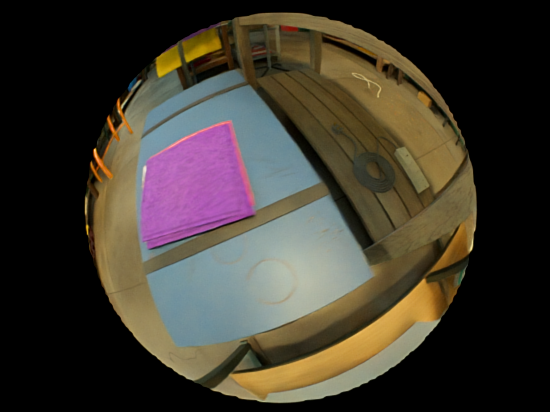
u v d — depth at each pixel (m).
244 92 0.480
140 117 1.271
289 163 0.366
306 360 0.344
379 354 0.304
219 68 1.448
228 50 1.095
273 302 0.271
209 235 0.316
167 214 0.308
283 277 0.286
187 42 0.537
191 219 0.303
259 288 0.280
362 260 0.288
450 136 1.019
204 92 0.509
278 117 1.022
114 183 0.953
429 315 0.331
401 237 0.316
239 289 0.281
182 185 0.329
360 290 0.651
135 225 0.806
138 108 1.407
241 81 0.514
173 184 0.332
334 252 0.297
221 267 0.295
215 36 0.625
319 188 0.340
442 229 0.192
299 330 0.605
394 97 1.152
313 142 0.706
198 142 0.370
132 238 0.776
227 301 0.273
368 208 0.592
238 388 0.450
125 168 0.992
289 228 0.316
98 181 1.020
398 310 0.373
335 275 0.282
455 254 0.399
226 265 0.297
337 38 1.599
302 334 0.597
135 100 1.630
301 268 0.290
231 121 0.426
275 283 0.283
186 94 0.524
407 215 0.572
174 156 0.362
